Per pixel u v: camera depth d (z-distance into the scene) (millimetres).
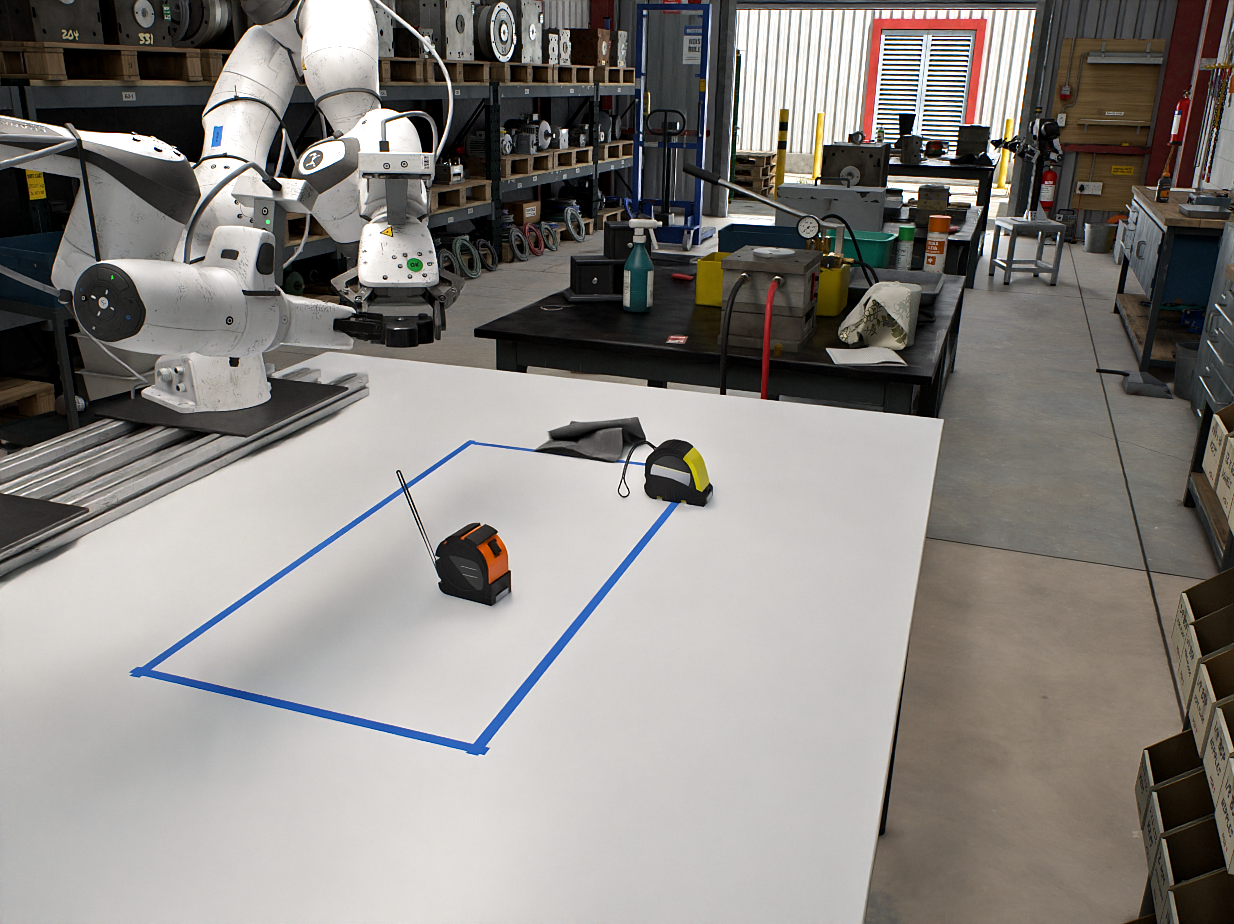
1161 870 1597
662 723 1027
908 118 9189
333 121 1593
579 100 11575
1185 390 5446
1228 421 1640
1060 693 2793
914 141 8247
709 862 847
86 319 956
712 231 10560
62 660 1113
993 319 7217
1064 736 2608
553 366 2693
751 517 1515
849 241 3443
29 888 805
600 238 10429
